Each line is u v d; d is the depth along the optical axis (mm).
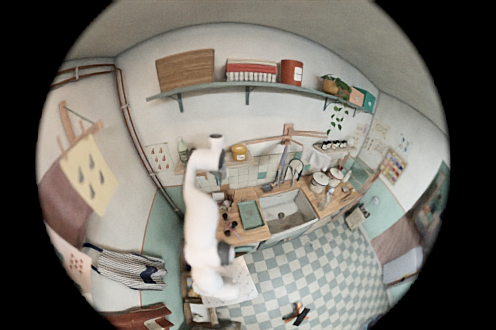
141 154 804
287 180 1399
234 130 889
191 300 574
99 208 169
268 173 1251
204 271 283
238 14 286
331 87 607
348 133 1161
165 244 894
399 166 664
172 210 1305
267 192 1264
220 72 606
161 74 375
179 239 1248
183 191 386
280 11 225
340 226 1559
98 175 194
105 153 398
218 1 160
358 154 1537
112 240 299
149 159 856
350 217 1485
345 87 513
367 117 1047
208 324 370
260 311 679
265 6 201
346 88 512
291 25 344
